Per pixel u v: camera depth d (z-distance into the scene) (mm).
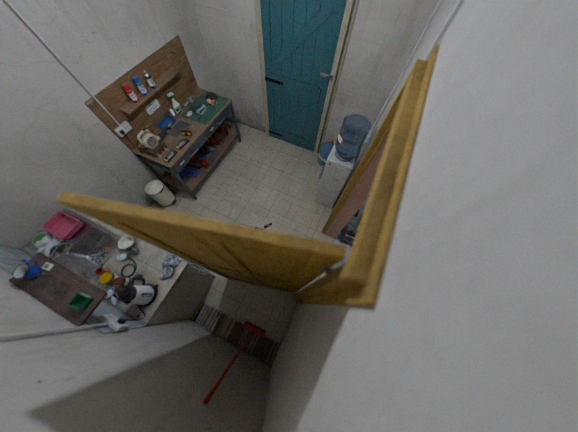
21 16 1371
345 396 382
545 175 192
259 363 2131
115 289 1735
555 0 281
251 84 3042
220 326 2402
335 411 395
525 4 351
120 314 1596
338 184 2523
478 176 282
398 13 1766
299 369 850
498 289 190
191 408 1005
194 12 2512
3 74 1419
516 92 279
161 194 2823
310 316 1141
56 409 685
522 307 165
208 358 1641
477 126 336
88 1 1653
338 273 607
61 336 1038
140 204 2916
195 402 1061
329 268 737
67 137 1874
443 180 368
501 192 233
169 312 1899
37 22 1464
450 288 246
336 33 2027
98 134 2091
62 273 1306
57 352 925
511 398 148
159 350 1384
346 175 2317
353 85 2426
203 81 3075
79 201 634
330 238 2905
